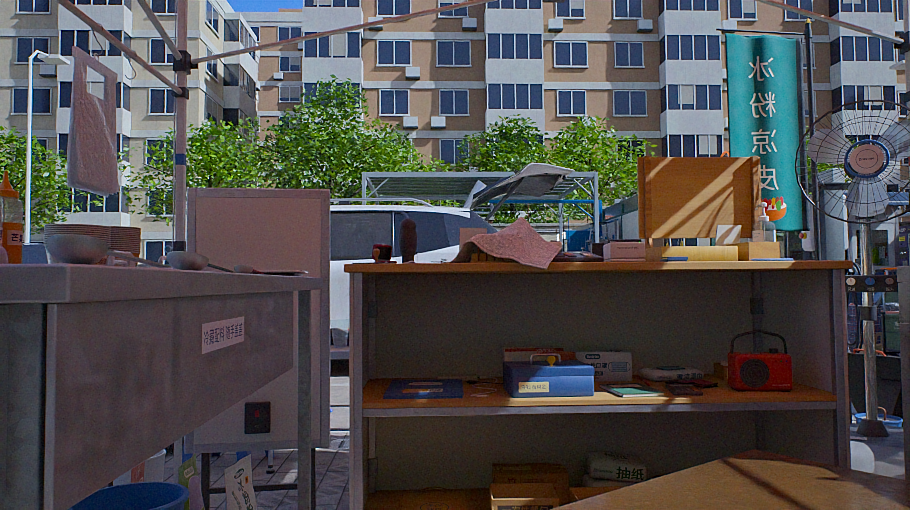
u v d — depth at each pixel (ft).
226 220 7.102
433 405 6.218
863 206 7.516
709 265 6.322
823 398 6.380
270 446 7.066
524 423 7.873
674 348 7.989
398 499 7.423
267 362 4.054
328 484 9.080
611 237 40.066
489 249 6.369
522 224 6.791
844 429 6.374
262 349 3.933
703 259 6.800
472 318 7.901
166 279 2.389
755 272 7.984
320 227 7.245
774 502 3.859
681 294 8.022
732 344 6.804
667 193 7.922
